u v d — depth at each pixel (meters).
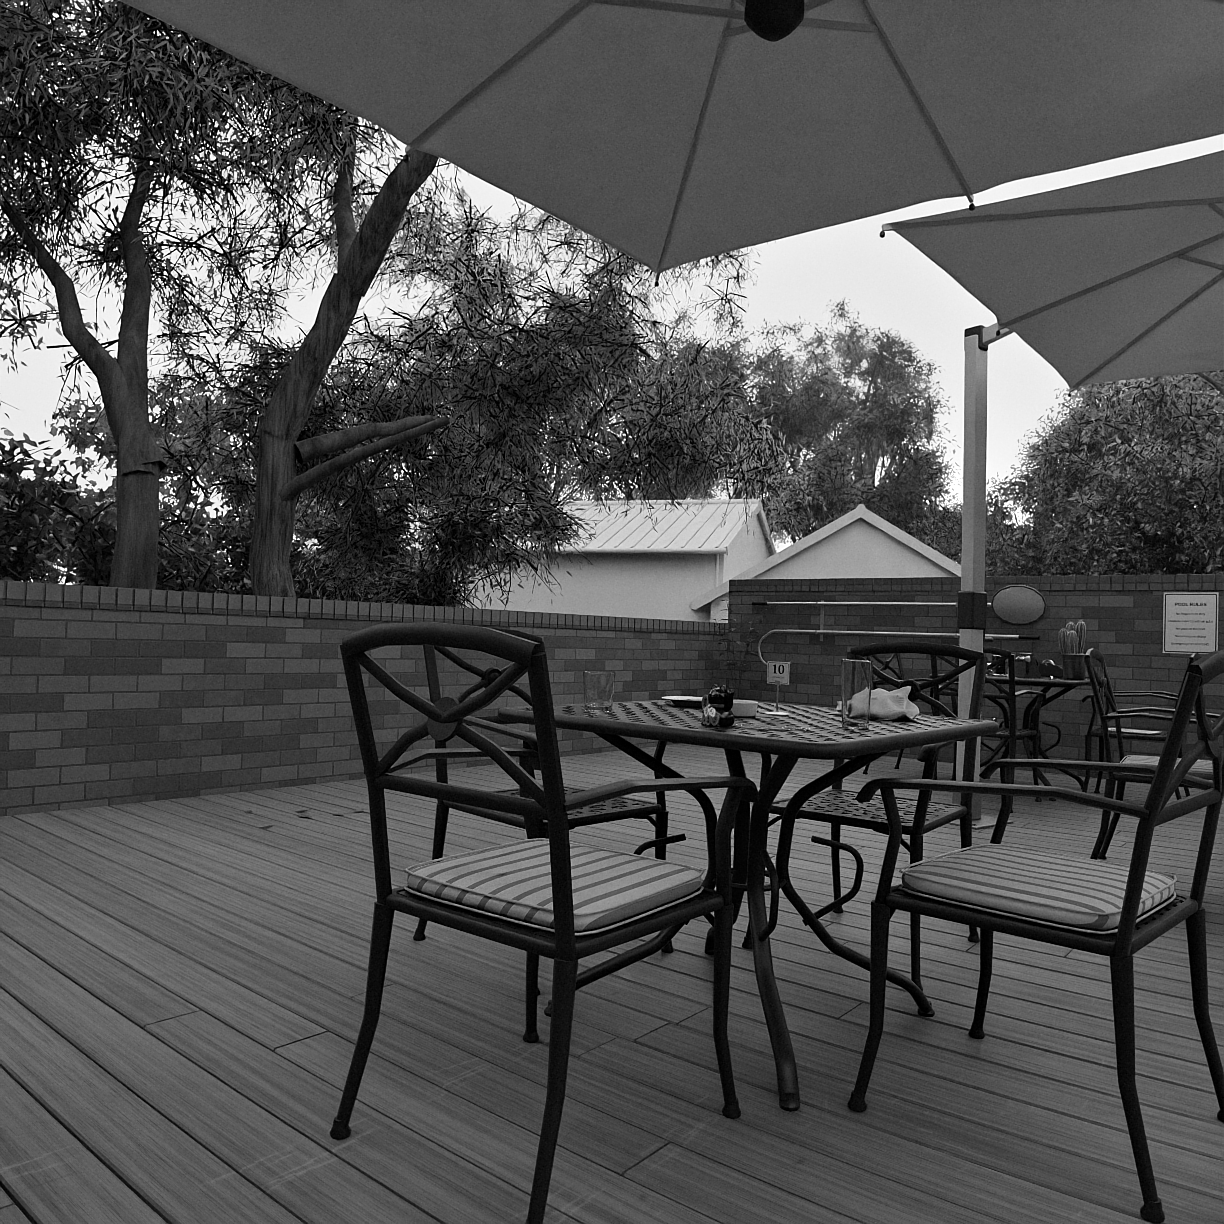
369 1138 1.655
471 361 10.011
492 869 1.727
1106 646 6.740
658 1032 2.169
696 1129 1.731
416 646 5.992
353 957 2.590
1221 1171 1.593
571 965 1.448
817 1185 1.553
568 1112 1.780
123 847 3.710
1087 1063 2.038
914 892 1.812
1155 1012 2.335
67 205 6.105
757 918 2.152
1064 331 4.712
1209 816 1.810
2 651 4.164
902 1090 1.905
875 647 3.179
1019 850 2.025
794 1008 2.335
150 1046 1.971
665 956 2.699
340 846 3.903
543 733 1.408
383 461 10.047
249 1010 2.190
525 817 2.070
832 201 3.391
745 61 2.868
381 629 1.583
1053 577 6.986
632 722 2.004
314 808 4.699
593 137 3.141
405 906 1.673
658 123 3.134
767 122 3.096
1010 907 1.673
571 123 3.055
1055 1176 1.585
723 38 2.757
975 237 3.663
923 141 3.028
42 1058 1.880
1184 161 2.900
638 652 7.748
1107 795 3.695
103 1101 1.725
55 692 4.340
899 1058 2.057
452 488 8.690
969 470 4.963
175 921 2.821
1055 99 2.738
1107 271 4.129
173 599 4.771
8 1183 1.442
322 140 5.893
